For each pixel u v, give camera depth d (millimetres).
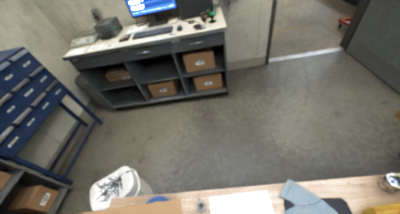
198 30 1584
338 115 1773
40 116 1536
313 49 2672
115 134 2137
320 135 1654
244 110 2044
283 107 1972
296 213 531
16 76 1394
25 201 1383
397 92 1824
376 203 520
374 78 2039
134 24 2061
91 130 2111
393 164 1372
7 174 1255
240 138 1785
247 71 2572
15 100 1365
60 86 1770
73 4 1922
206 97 2312
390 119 1643
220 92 2185
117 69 2168
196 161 1690
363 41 2150
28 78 1482
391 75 1861
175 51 1731
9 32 1622
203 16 1690
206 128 1954
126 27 2033
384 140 1516
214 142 1806
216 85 2207
